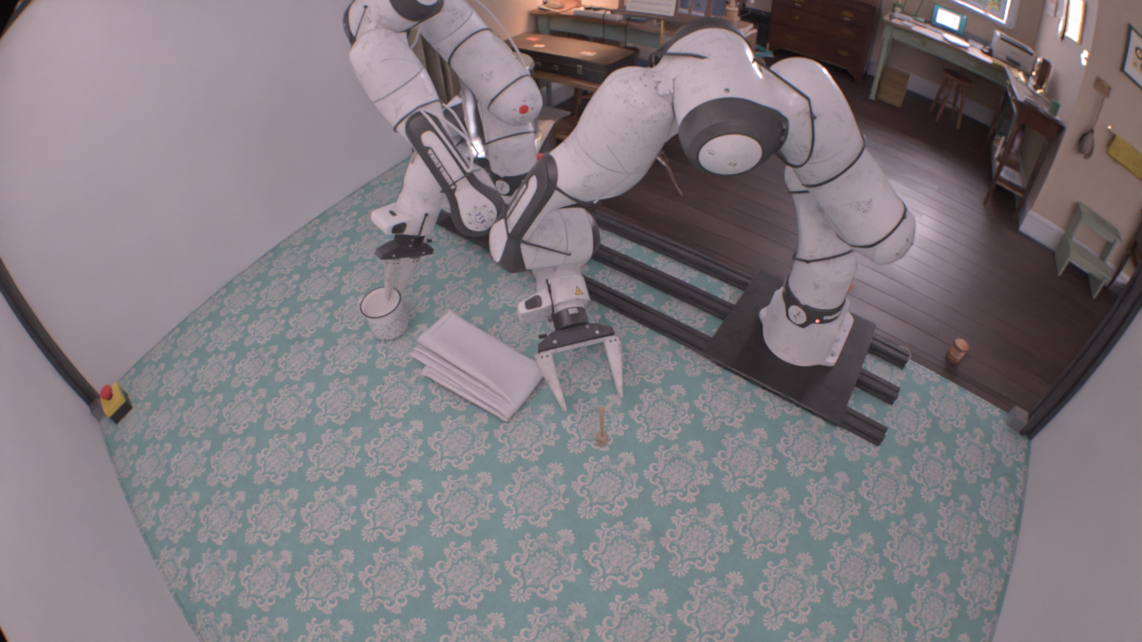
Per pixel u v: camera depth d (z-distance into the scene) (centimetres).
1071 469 60.4
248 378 99.1
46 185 63.4
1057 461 66.9
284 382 98.4
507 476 85.1
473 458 87.4
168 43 76.4
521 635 67.3
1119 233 195.5
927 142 322.0
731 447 87.5
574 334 90.1
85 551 45.5
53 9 41.7
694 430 90.1
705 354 96.8
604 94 55.6
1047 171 220.5
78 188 72.0
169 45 76.9
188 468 83.6
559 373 99.2
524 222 73.8
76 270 78.7
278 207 125.4
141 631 45.3
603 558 75.4
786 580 71.1
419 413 93.5
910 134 328.6
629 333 105.5
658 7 201.8
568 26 275.9
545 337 90.9
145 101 78.7
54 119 58.5
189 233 104.6
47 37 44.9
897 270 224.4
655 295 112.5
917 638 61.3
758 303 105.3
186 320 111.8
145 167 86.4
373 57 72.3
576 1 287.3
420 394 96.4
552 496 82.6
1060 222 228.1
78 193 72.5
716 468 85.0
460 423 92.1
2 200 51.9
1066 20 187.4
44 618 23.4
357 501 81.4
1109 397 55.3
